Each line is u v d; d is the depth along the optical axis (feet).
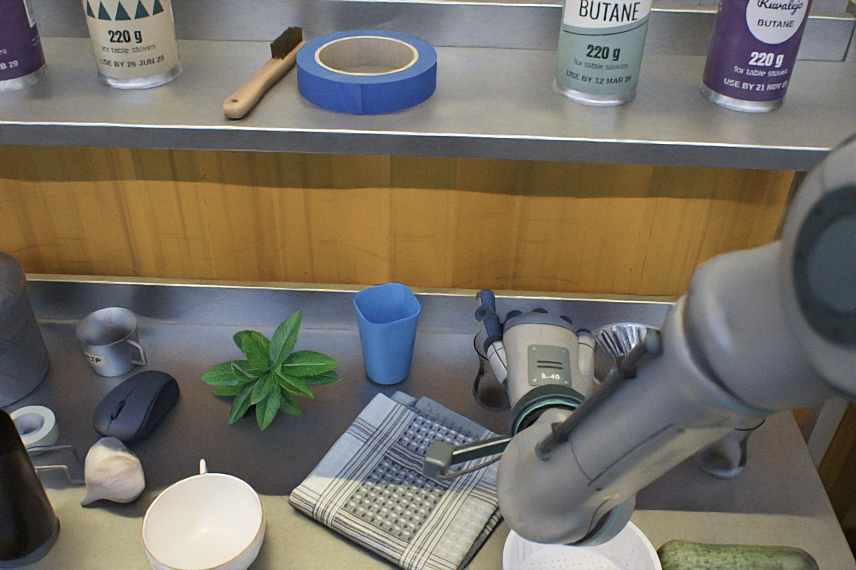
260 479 2.679
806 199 0.932
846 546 2.511
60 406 2.917
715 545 2.334
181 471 2.698
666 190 2.930
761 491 2.675
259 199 3.129
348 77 2.055
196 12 2.414
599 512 1.736
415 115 2.076
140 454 2.751
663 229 3.030
